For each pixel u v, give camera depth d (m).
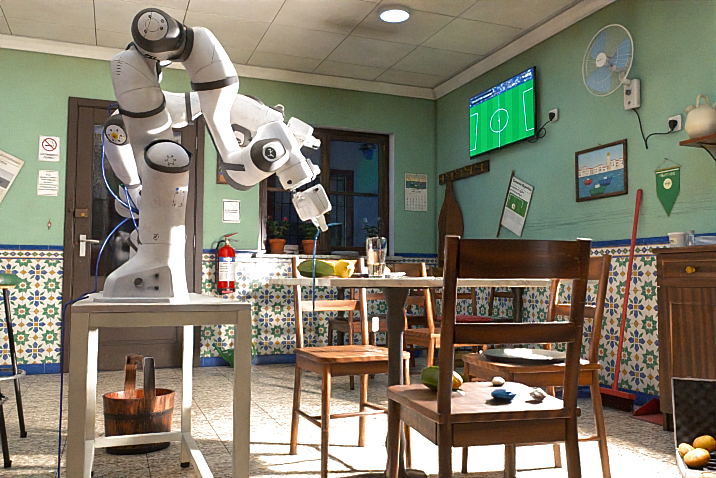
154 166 1.482
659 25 3.708
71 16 4.539
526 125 4.766
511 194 5.026
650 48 3.766
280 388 4.297
